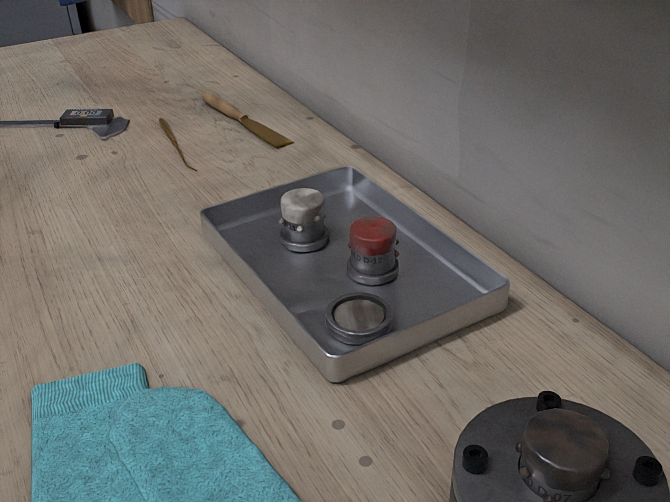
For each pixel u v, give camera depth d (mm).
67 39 1286
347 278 668
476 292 646
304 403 543
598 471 359
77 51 1230
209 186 825
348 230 736
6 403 550
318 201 690
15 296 661
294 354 588
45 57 1208
